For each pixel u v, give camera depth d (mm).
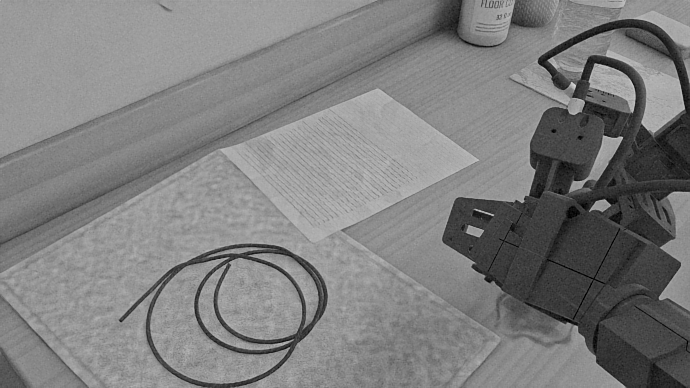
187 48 833
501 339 693
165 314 696
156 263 748
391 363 661
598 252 371
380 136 944
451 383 647
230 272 742
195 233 784
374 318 702
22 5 665
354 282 737
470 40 1141
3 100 701
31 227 781
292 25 943
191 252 762
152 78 819
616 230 368
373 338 683
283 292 723
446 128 964
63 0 691
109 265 743
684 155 577
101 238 773
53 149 749
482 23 1112
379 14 1037
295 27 949
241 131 941
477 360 667
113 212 806
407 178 877
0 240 761
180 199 827
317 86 1019
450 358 668
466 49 1135
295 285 726
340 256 765
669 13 1258
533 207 514
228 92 893
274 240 780
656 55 1140
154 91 831
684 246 803
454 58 1112
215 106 889
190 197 830
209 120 895
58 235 780
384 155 911
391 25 1073
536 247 400
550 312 408
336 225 802
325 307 705
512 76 1070
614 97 608
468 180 880
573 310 369
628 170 606
